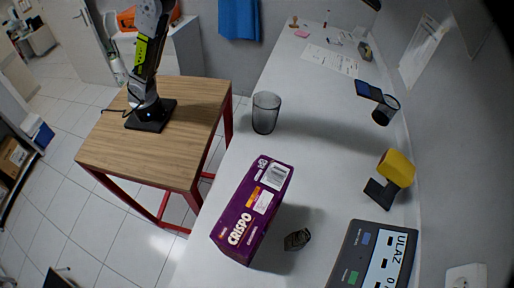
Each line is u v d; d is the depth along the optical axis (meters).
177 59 1.391
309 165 0.566
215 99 0.662
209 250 0.452
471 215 0.234
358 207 0.496
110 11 1.346
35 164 1.638
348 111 0.684
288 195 0.521
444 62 0.365
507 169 0.156
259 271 0.426
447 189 0.331
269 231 0.474
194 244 0.459
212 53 1.698
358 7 0.947
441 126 0.387
